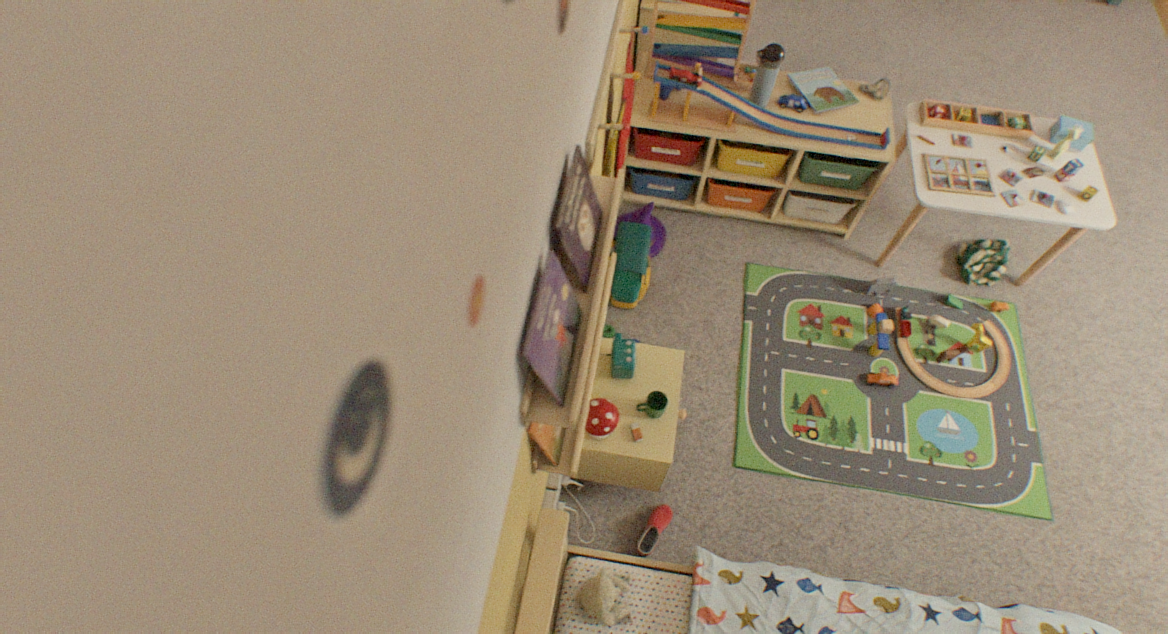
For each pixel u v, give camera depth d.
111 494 0.237
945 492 2.299
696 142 2.699
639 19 2.655
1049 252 2.535
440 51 0.499
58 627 0.224
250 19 0.272
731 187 2.691
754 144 2.708
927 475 2.328
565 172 1.298
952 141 2.485
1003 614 1.763
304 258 0.347
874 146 2.397
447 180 0.567
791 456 2.355
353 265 0.408
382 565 0.556
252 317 0.308
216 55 0.255
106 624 0.245
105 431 0.229
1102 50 3.485
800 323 2.625
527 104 0.842
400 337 0.513
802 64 3.391
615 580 1.773
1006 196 2.348
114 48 0.208
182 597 0.288
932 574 2.169
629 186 2.878
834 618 1.726
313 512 0.406
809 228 2.855
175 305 0.254
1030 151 2.448
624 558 1.886
